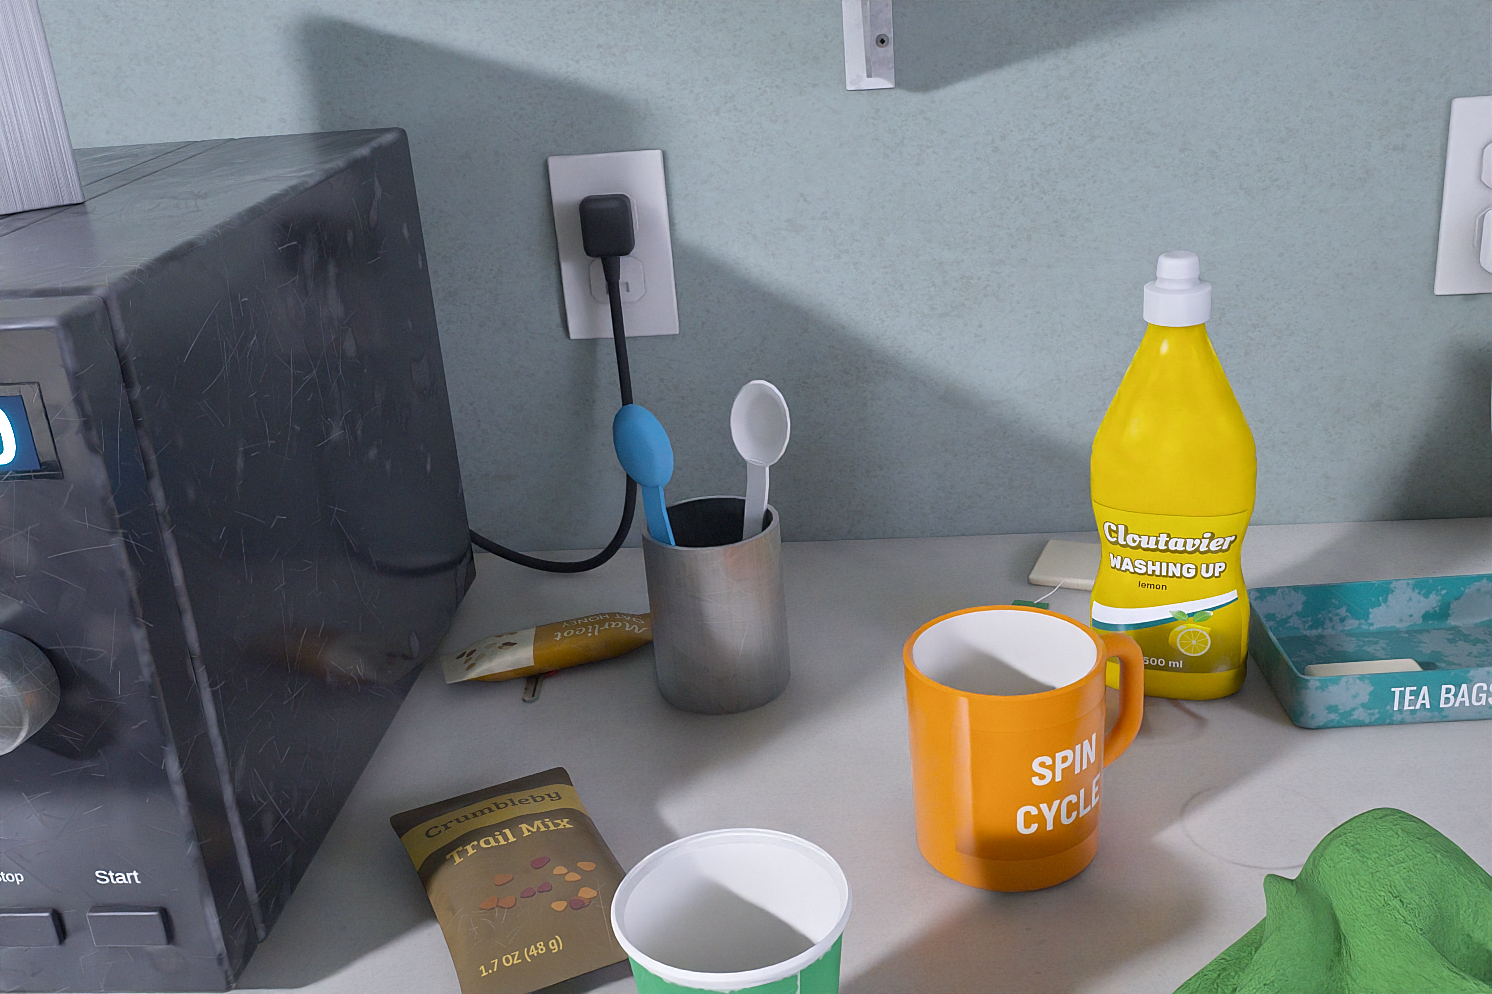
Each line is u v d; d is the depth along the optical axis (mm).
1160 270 704
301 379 684
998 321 932
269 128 926
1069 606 879
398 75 907
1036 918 624
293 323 677
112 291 525
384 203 803
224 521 602
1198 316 702
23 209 675
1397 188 882
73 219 649
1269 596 817
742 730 779
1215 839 663
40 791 566
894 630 869
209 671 584
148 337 547
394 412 806
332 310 724
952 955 606
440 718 815
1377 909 503
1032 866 631
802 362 953
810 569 954
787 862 533
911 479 976
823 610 899
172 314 565
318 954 638
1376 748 719
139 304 541
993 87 880
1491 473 941
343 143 800
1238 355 927
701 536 830
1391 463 945
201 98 923
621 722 796
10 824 573
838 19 873
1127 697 682
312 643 685
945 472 972
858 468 977
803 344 949
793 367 955
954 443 965
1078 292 921
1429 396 927
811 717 786
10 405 506
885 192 909
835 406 962
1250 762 717
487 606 940
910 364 947
